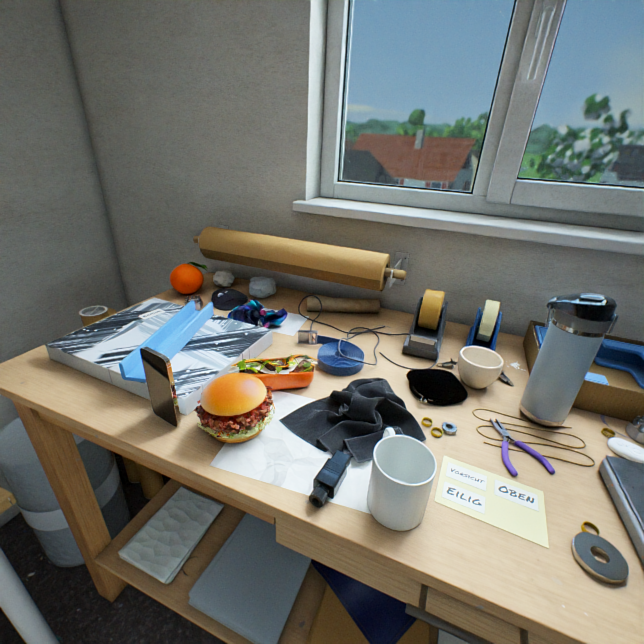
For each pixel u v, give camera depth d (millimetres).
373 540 467
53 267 1303
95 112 1268
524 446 616
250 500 519
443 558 450
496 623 480
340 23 963
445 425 655
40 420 790
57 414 652
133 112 1207
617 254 849
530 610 404
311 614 925
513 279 960
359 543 462
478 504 519
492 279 981
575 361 598
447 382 716
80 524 949
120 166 1324
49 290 1307
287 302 1134
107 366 715
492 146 944
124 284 1588
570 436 656
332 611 905
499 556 456
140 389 687
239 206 1197
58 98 1201
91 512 975
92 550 1007
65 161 1264
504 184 950
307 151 1036
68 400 678
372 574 544
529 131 887
